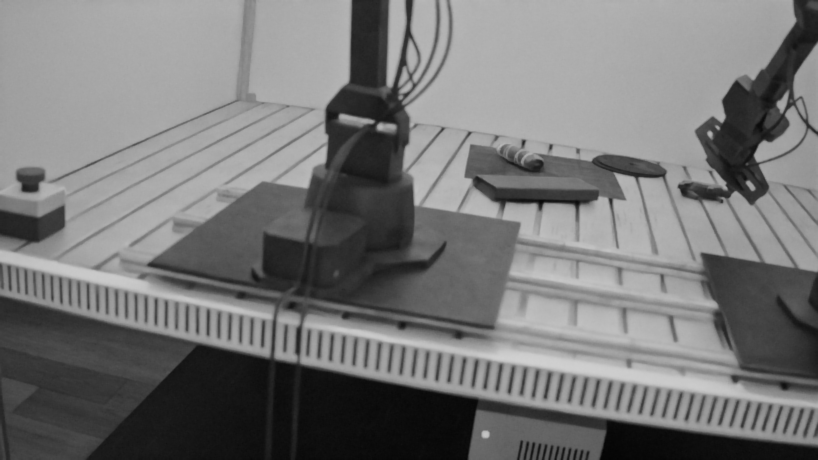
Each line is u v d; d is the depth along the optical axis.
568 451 1.414
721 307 1.017
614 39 1.859
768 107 1.168
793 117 1.826
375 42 1.005
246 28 1.986
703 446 1.779
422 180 1.521
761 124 1.221
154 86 1.593
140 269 0.994
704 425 0.876
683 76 1.852
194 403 1.744
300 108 2.014
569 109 1.920
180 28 1.657
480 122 1.965
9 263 0.979
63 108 1.286
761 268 1.177
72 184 1.285
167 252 0.991
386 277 0.996
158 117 1.635
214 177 1.401
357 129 1.053
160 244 1.089
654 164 1.849
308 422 1.734
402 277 1.002
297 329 0.933
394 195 1.041
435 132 1.918
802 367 0.867
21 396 2.085
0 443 1.146
